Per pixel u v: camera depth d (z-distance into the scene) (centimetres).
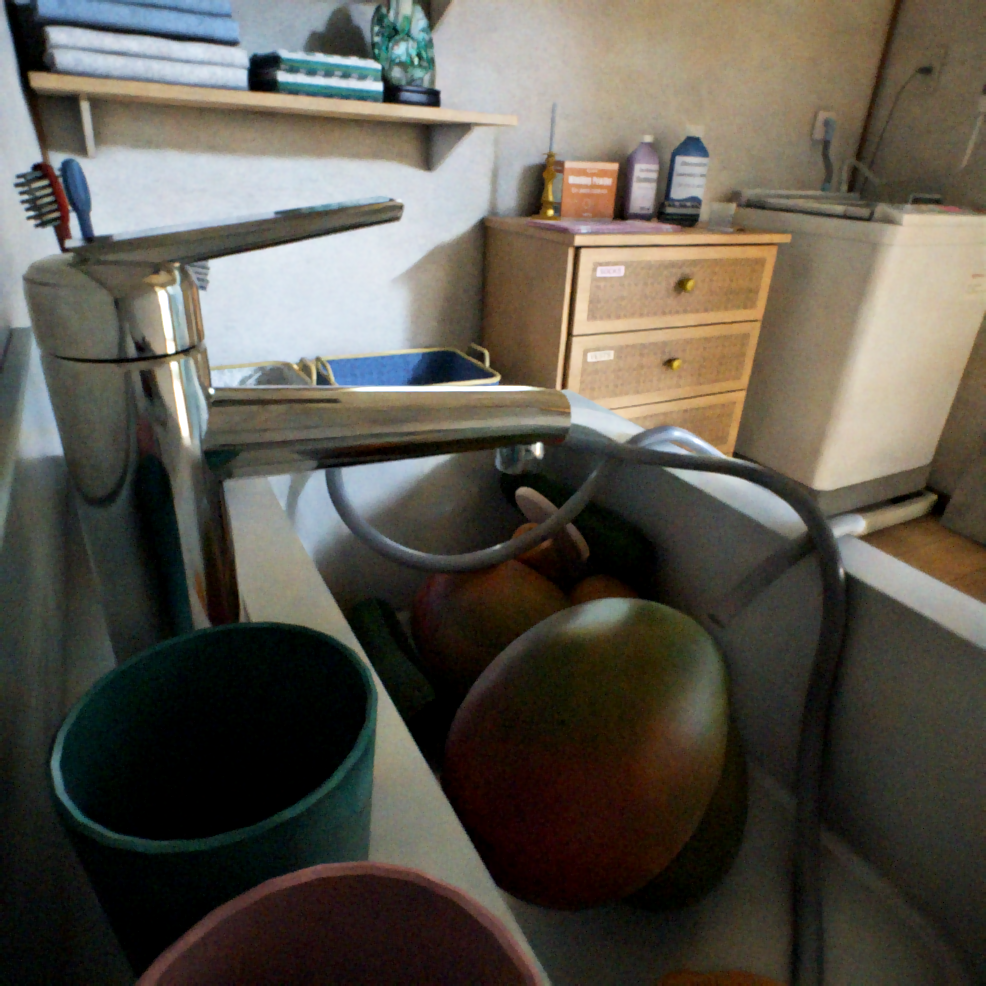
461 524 59.2
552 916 35.7
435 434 26.6
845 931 35.7
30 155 101.4
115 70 114.3
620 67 187.3
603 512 54.2
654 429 55.8
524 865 26.1
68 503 43.5
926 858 36.3
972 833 34.5
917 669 36.7
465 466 58.1
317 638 19.1
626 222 177.7
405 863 22.2
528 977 11.4
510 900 36.3
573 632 29.8
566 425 29.8
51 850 20.5
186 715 19.5
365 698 17.5
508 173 184.1
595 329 166.1
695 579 49.7
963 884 34.8
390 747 26.5
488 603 44.5
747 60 206.0
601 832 25.7
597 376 172.2
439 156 166.9
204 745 20.2
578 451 60.6
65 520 40.5
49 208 32.8
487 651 43.1
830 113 228.1
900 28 225.4
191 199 151.3
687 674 28.8
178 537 22.4
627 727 26.8
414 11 143.8
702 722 28.4
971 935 34.4
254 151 153.3
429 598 47.1
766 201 208.4
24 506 27.6
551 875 25.9
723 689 30.1
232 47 122.0
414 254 180.7
